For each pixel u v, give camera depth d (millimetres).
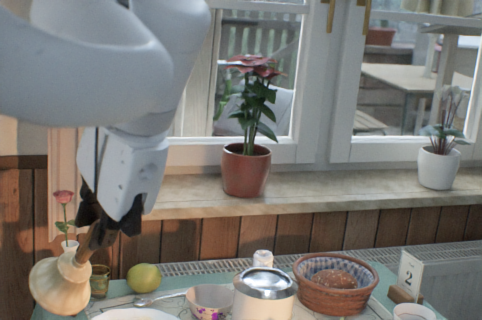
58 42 473
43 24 564
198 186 1761
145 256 1663
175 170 1831
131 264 1657
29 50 465
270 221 1751
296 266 1478
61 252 1586
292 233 1785
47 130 1490
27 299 1595
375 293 1543
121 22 541
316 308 1432
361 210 1836
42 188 1522
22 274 1571
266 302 1234
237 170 1676
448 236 1971
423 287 1822
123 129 660
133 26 543
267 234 1760
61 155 1428
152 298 1426
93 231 766
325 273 1476
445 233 1963
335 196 1787
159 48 541
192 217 1634
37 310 1414
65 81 482
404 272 1505
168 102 651
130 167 679
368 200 1791
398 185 1922
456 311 1901
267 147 1749
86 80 491
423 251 1860
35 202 1528
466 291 1882
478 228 2001
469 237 2000
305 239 1804
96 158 705
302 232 1794
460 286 1868
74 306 867
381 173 2012
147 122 657
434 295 1845
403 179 1978
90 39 533
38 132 1485
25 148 1486
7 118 1452
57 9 555
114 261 1640
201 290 1398
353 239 1858
